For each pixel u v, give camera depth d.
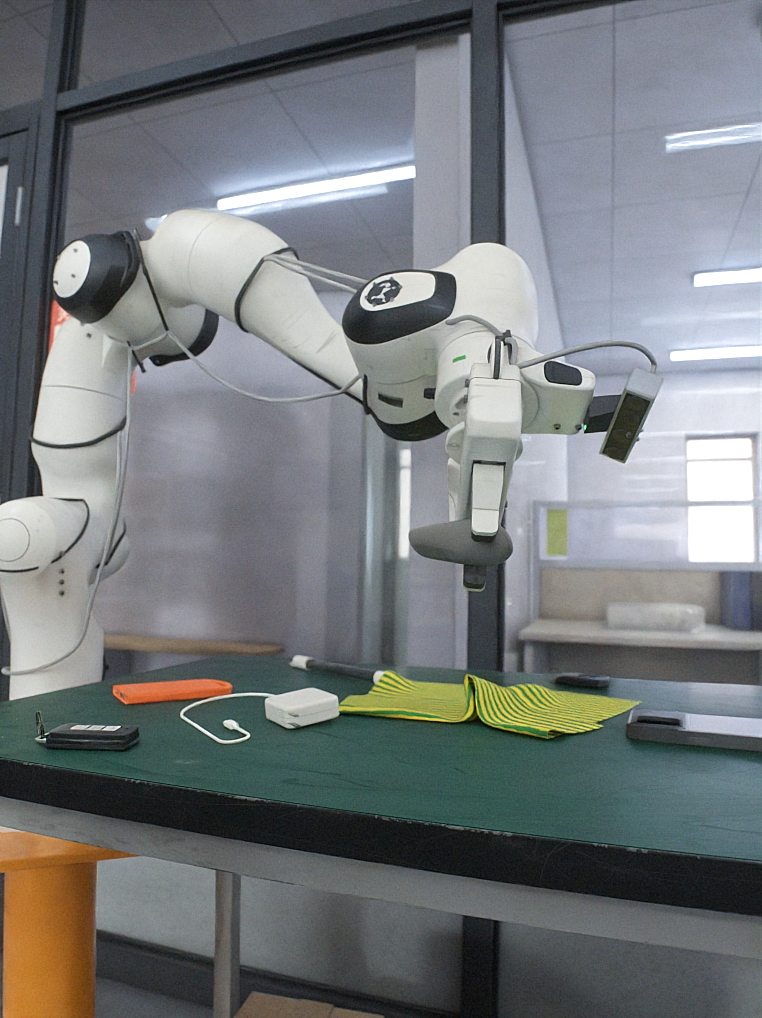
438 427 0.695
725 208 3.186
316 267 0.685
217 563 4.428
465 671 0.964
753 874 0.334
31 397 1.670
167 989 1.433
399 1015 1.275
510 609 2.187
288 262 0.694
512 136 2.364
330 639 4.092
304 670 0.946
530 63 2.288
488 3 1.372
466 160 1.534
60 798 0.468
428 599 1.399
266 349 4.435
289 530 4.285
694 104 2.461
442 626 1.386
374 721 0.643
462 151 1.490
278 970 1.391
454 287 0.600
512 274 0.601
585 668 2.622
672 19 2.065
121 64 2.314
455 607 1.382
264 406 4.408
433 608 1.395
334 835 0.404
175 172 2.995
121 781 0.454
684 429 5.836
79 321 0.807
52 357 0.850
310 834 0.409
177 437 4.598
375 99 2.497
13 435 1.676
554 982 1.222
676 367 5.765
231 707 0.691
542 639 2.086
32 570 0.760
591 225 3.402
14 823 0.499
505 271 0.601
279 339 0.759
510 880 0.371
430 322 0.588
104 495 0.892
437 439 1.419
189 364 4.613
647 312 4.545
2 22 2.108
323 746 0.550
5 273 1.730
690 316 4.591
